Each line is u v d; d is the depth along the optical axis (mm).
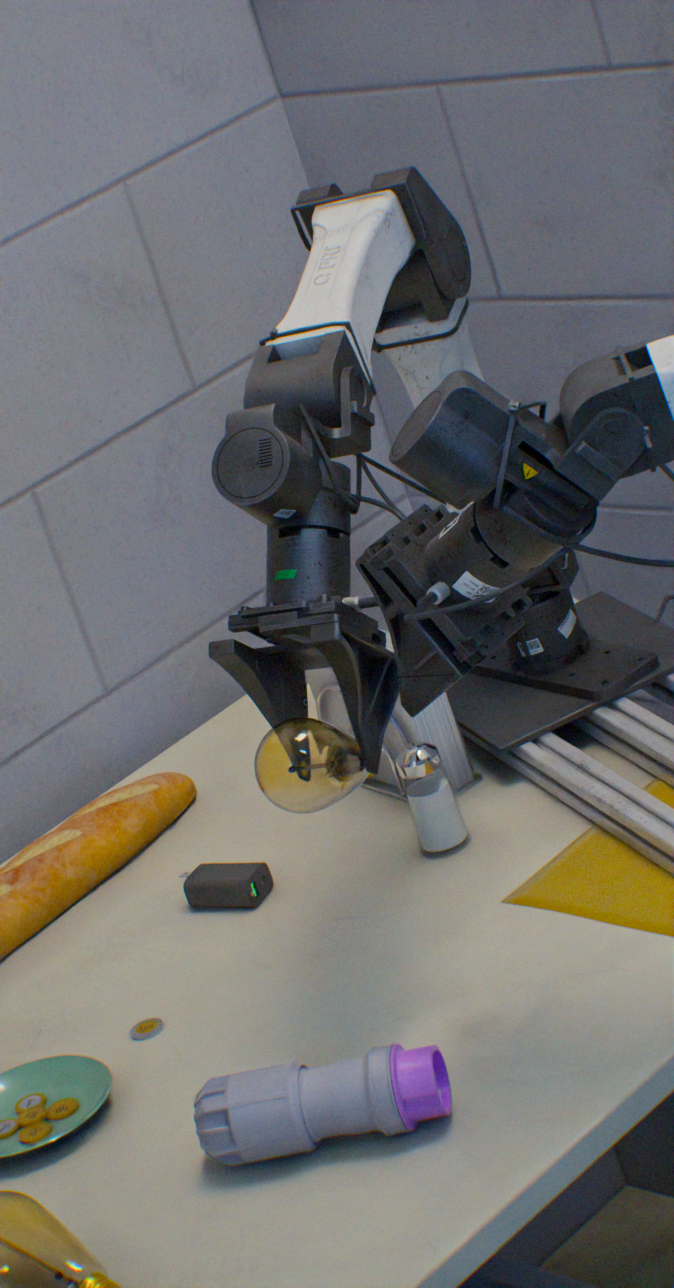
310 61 2721
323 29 2690
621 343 2620
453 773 2423
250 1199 1976
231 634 2776
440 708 2406
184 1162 2043
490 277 2693
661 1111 3102
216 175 2726
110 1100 2150
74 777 2664
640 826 2218
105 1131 2112
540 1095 1984
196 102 2704
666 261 2538
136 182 2664
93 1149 2095
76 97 2613
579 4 2470
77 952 2379
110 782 2692
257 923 2330
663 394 1834
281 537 2063
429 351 2326
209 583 2754
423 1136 1982
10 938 2405
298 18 2705
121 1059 2200
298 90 2750
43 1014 2301
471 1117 1985
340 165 2759
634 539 2726
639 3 2426
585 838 2292
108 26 2631
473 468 1855
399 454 1864
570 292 2633
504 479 1882
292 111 2769
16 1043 2271
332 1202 1943
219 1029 2196
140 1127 2103
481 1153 1942
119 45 2641
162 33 2672
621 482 2702
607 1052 2007
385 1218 1908
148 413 2692
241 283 2755
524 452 1863
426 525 1955
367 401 2105
